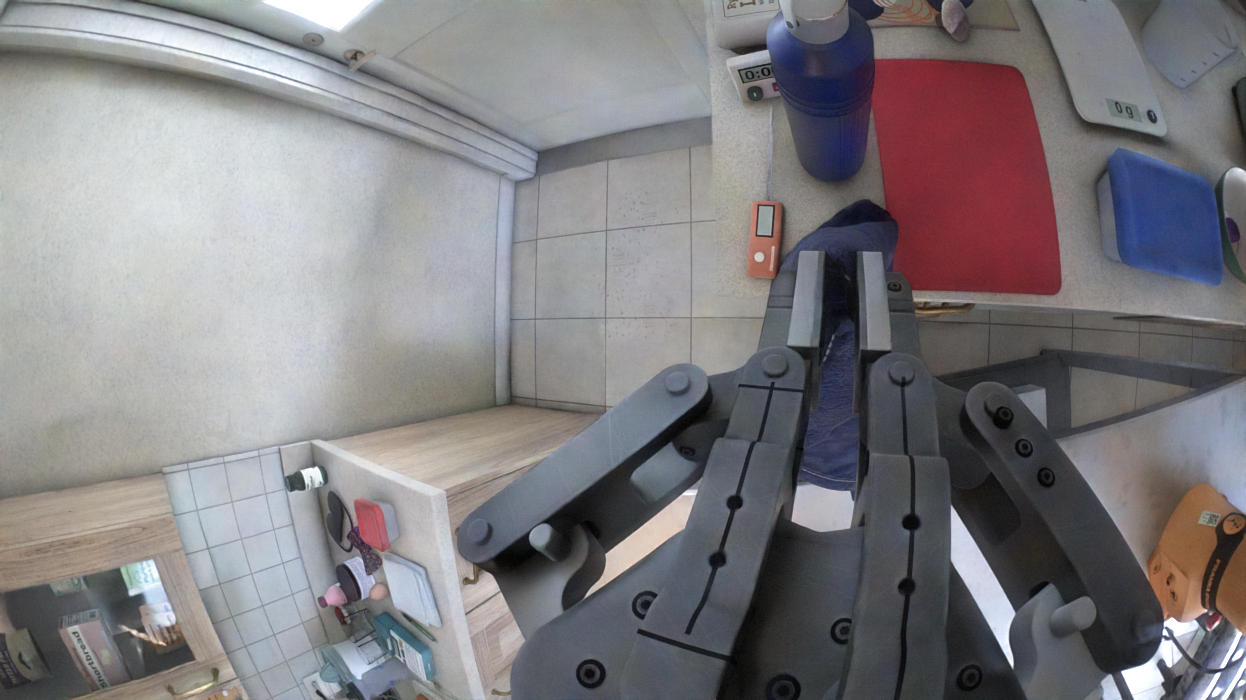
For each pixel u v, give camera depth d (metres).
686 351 1.452
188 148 0.565
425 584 0.741
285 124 0.810
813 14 0.177
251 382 0.816
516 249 1.745
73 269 0.329
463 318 1.546
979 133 0.328
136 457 0.495
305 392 0.971
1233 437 0.160
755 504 0.057
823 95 0.234
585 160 1.579
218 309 0.721
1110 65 0.208
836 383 0.131
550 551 0.069
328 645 0.841
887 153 0.378
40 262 0.235
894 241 0.319
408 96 1.052
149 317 0.542
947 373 0.999
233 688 0.454
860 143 0.316
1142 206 0.202
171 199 0.555
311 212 0.947
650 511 0.089
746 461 0.062
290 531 0.881
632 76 1.106
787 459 0.061
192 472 0.634
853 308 0.103
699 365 1.435
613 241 1.548
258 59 0.598
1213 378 0.233
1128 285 0.257
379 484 0.796
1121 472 0.275
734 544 0.054
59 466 0.283
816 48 0.202
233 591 0.676
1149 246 0.203
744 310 1.360
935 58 0.338
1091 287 0.284
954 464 0.064
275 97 0.755
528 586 0.070
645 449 0.077
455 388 1.518
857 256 0.096
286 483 0.835
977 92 0.320
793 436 0.068
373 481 0.808
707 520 0.058
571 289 1.635
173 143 0.521
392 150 1.172
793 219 0.432
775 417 0.072
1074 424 0.884
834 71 0.209
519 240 1.737
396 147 1.185
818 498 0.452
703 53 0.970
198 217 0.636
